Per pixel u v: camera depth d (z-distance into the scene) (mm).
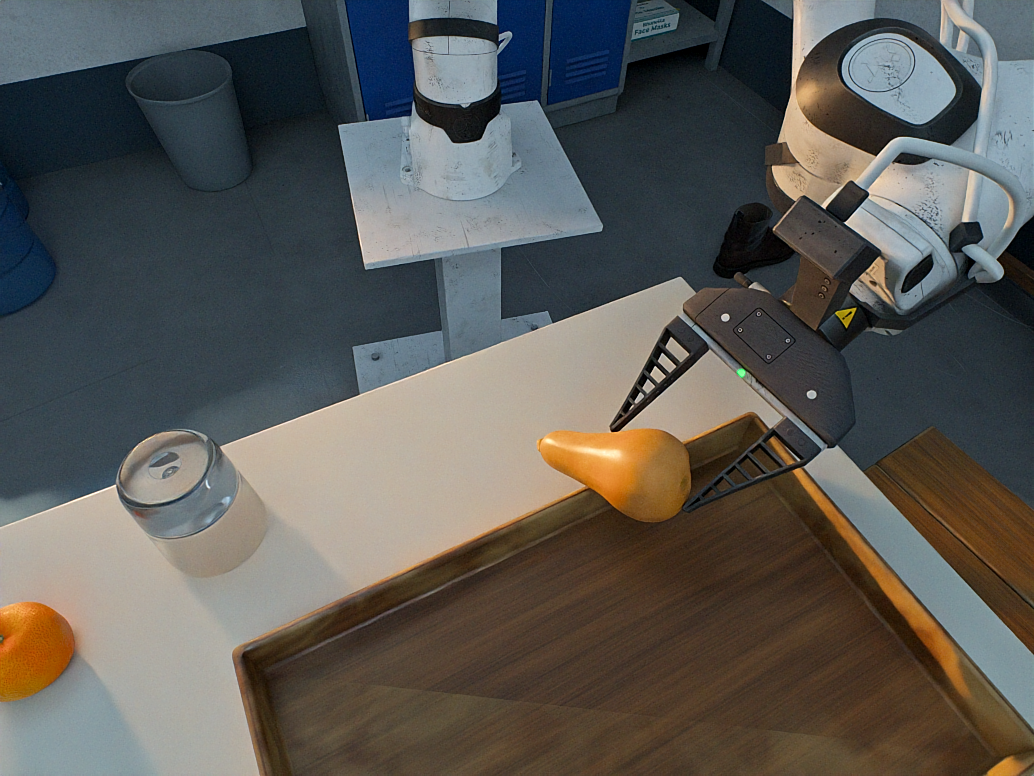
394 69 1787
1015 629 793
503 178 984
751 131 2223
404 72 1806
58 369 1560
